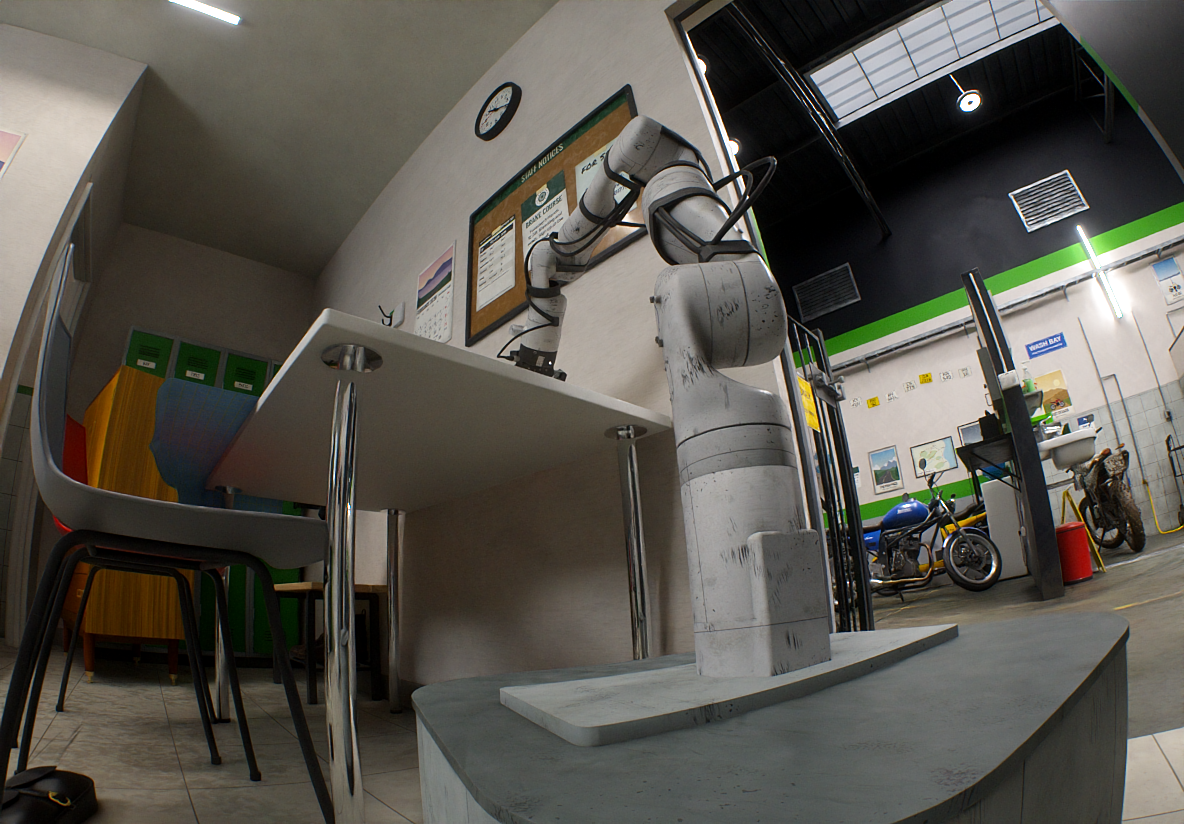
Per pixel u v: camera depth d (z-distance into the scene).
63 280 0.488
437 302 2.032
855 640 0.393
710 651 0.337
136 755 0.779
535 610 1.312
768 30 4.718
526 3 1.898
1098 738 0.145
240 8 1.662
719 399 0.372
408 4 1.838
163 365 2.477
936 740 0.145
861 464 6.568
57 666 1.453
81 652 1.928
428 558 1.743
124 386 1.647
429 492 1.560
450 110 2.465
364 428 0.997
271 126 2.365
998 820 0.103
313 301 3.691
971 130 5.446
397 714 1.566
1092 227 4.345
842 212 7.267
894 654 0.307
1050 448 2.166
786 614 0.318
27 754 0.501
